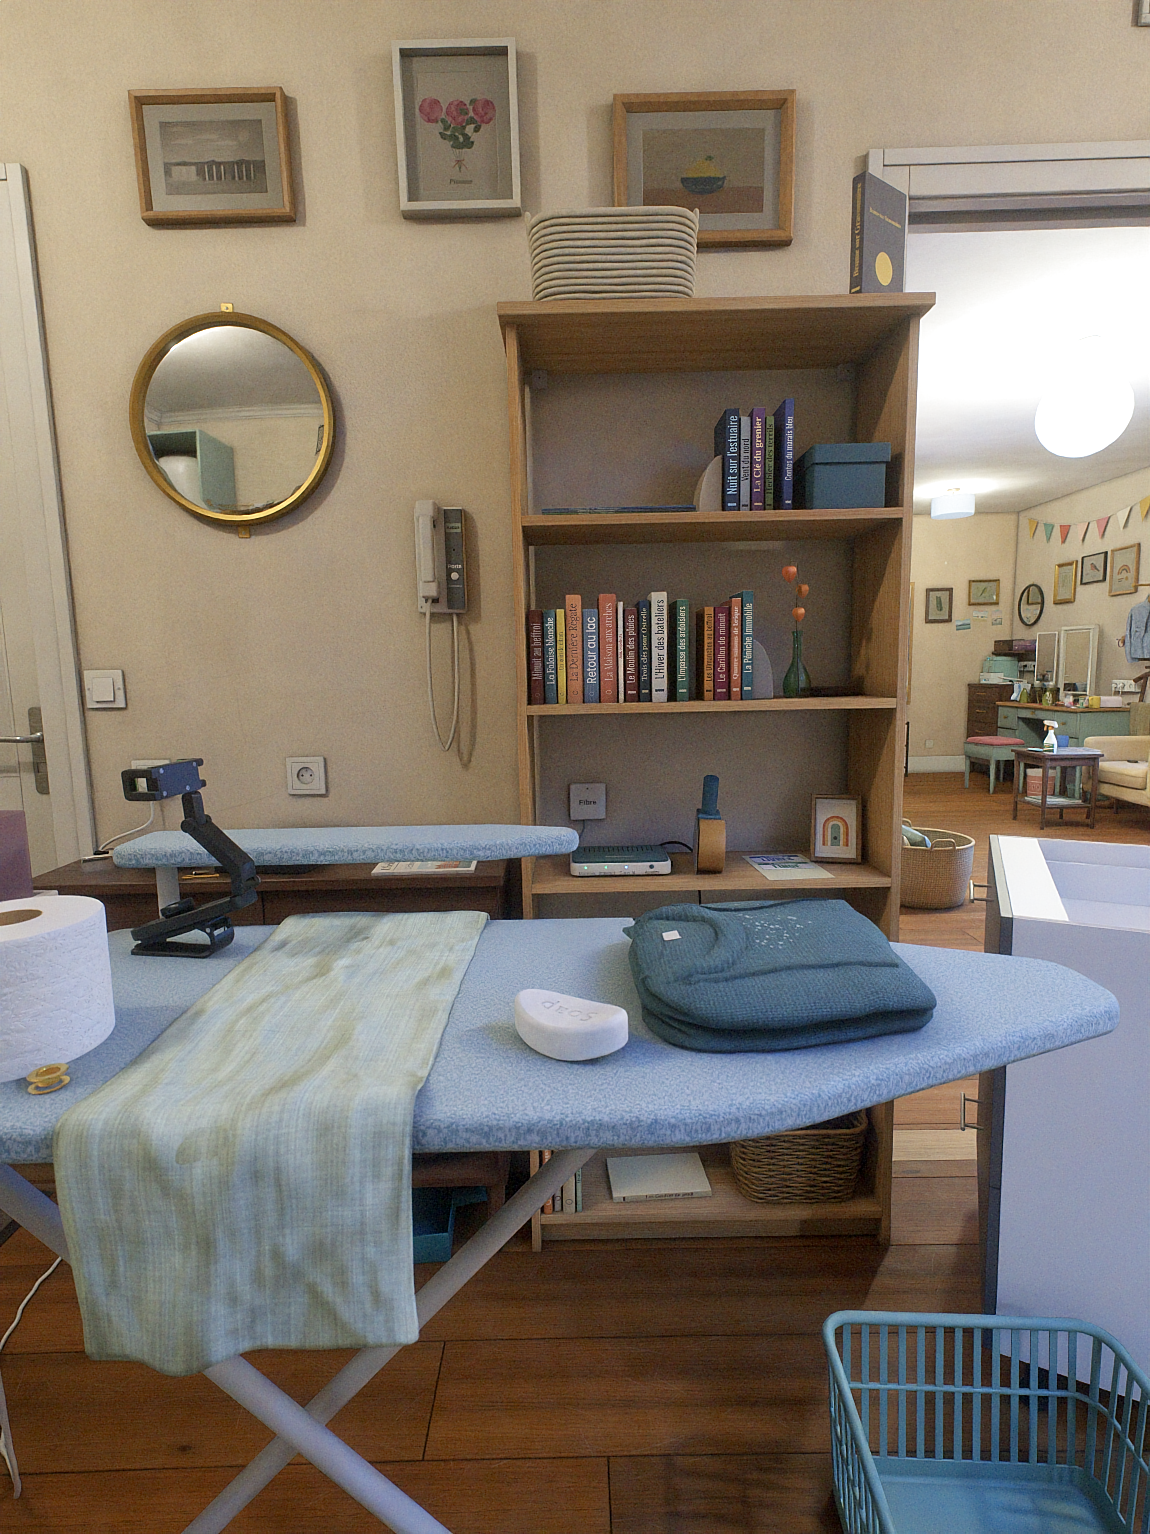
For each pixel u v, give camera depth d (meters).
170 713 1.711
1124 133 1.574
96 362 1.621
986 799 6.513
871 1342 1.361
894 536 1.442
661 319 1.360
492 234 1.593
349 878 1.431
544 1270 1.532
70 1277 1.547
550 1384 1.292
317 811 1.739
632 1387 1.284
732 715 1.715
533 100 1.563
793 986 0.577
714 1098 0.505
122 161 1.575
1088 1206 1.142
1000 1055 0.581
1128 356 3.816
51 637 1.679
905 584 1.419
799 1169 1.576
